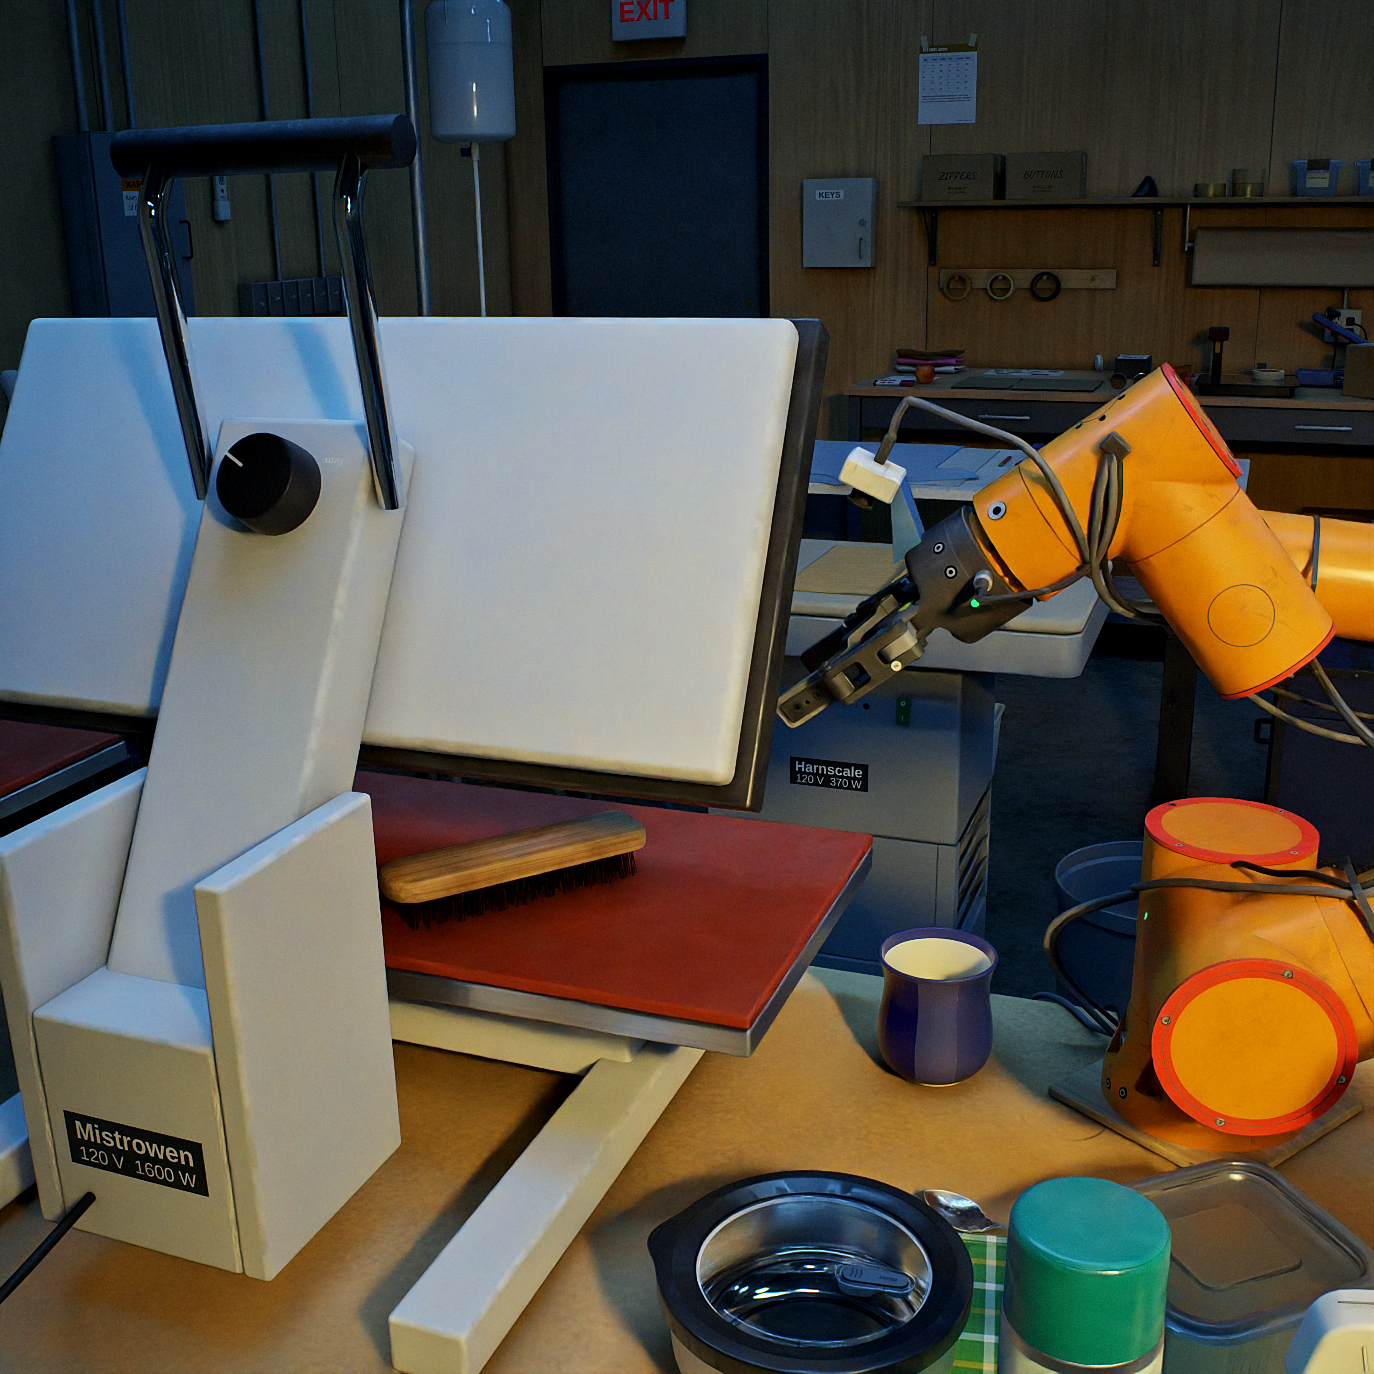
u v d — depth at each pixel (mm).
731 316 6236
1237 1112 906
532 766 955
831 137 5863
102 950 938
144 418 1081
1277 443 5607
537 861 1091
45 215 4017
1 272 3895
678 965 1011
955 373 5706
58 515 1088
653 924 1070
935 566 927
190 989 906
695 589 917
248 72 4745
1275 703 3643
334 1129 926
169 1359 887
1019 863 3629
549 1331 907
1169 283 5583
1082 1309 589
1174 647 3785
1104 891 2614
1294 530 972
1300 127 5284
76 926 915
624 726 913
